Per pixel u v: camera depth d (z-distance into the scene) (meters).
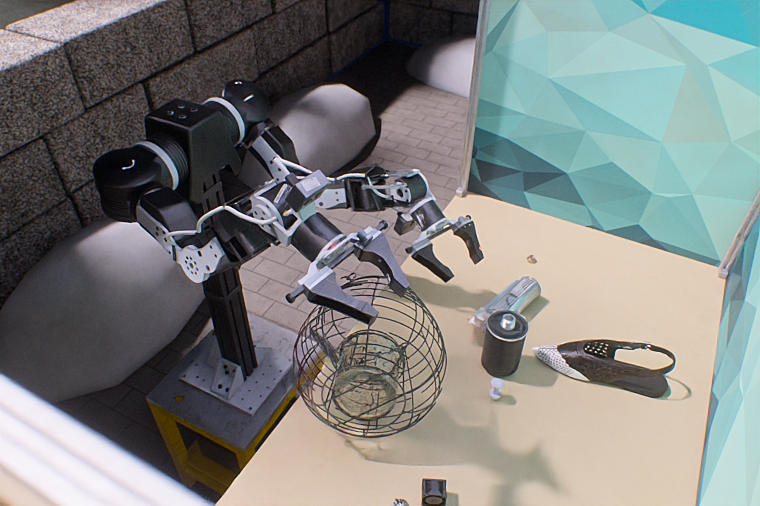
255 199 0.751
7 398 0.176
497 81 1.412
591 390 1.134
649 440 1.052
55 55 2.183
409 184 1.133
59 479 0.156
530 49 1.328
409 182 1.136
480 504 0.959
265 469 1.001
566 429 1.068
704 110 1.224
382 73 4.142
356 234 0.769
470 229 1.168
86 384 2.035
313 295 0.714
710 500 0.891
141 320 2.111
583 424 1.076
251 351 1.510
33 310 1.974
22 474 0.157
